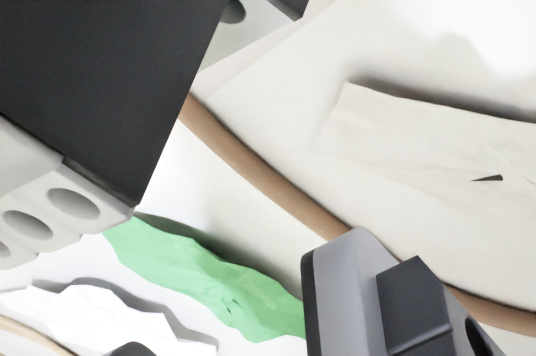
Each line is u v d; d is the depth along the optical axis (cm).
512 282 29.7
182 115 26.9
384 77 24.2
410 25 22.5
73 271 39.1
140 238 33.4
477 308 30.6
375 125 25.0
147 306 39.5
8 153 12.1
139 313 38.7
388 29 22.8
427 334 11.9
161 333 39.2
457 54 22.7
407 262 12.7
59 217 13.0
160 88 12.8
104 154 12.2
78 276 39.3
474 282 30.4
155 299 38.8
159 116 12.7
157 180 31.5
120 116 12.5
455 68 23.1
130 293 39.1
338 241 12.9
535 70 22.4
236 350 40.2
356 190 28.4
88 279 39.3
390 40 23.1
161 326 38.7
